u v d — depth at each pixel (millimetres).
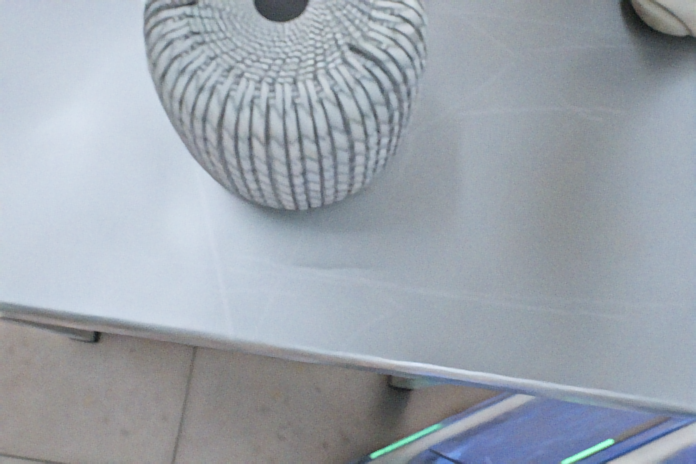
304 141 163
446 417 950
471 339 218
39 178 230
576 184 230
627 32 242
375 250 225
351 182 200
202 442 942
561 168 231
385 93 165
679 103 236
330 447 941
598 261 224
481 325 219
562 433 473
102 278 222
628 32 242
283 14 163
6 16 243
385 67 162
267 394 957
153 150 232
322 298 221
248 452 939
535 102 236
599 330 219
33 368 964
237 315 220
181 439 943
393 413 951
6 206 228
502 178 230
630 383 215
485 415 778
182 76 161
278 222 227
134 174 230
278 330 219
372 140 175
